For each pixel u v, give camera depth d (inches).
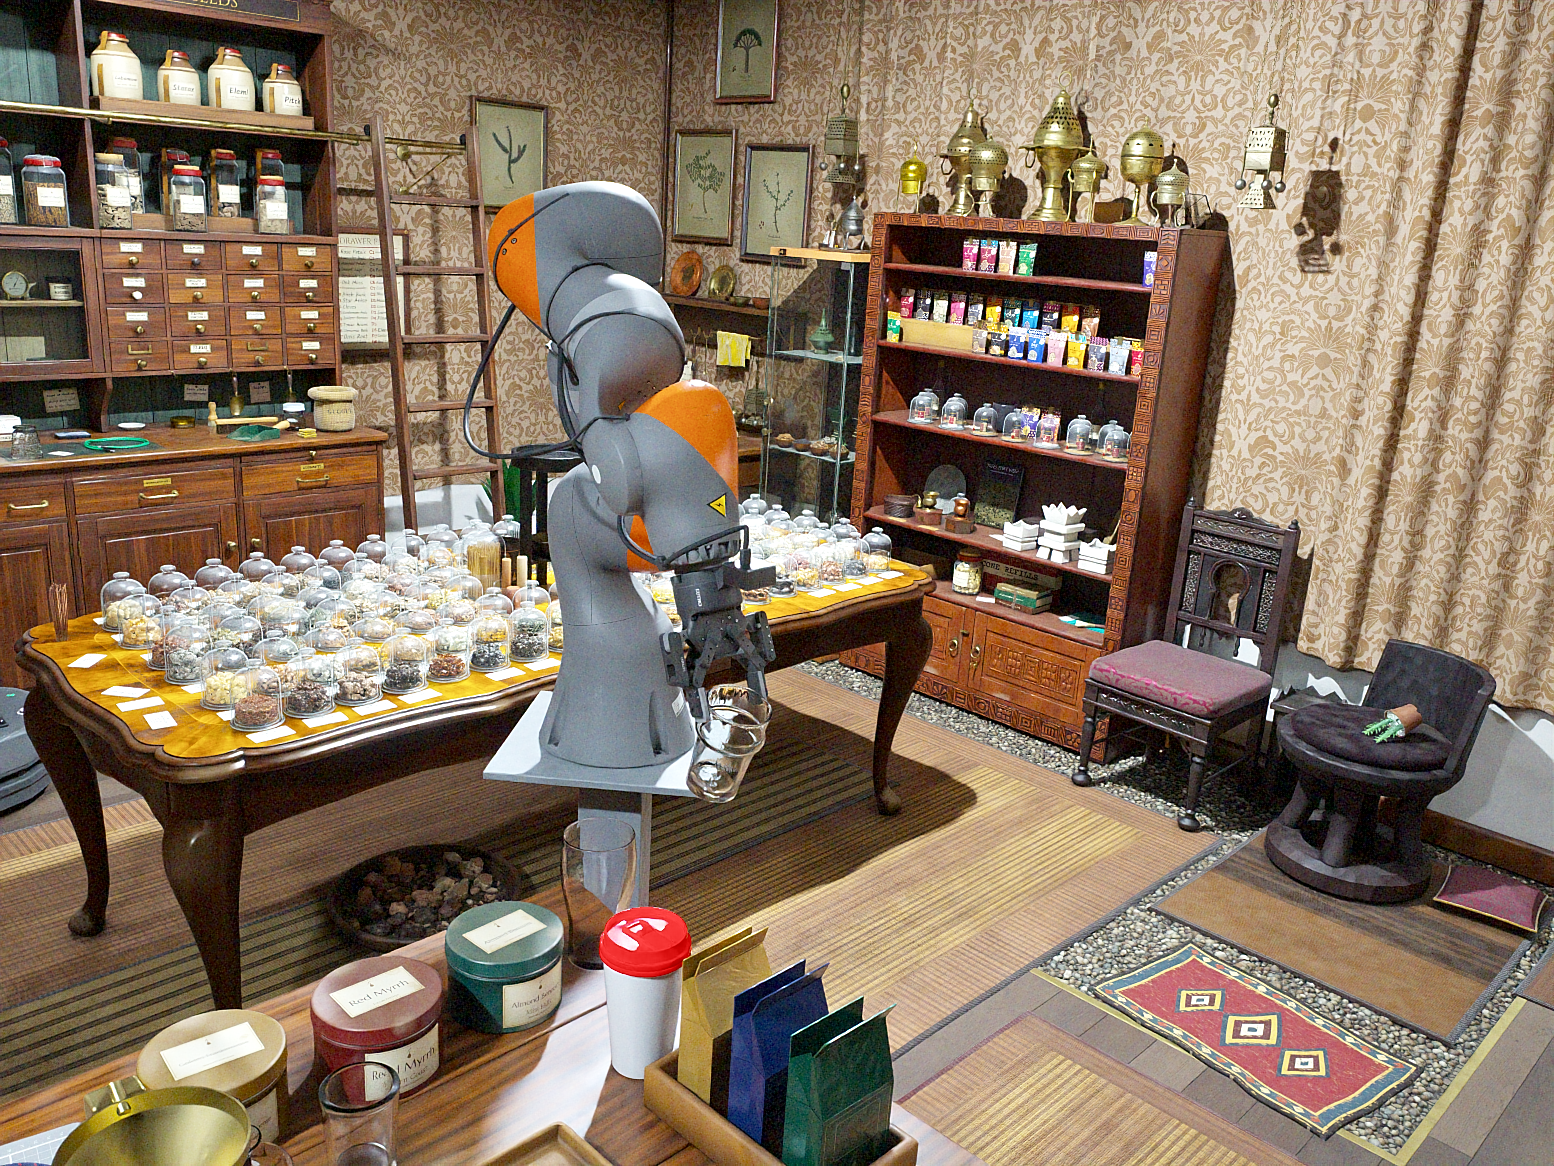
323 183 179.37
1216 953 126.85
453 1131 45.28
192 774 86.11
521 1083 47.97
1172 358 156.94
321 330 182.77
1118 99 166.41
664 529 53.63
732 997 45.71
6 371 155.39
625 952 46.63
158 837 135.61
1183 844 148.71
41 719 109.24
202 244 168.15
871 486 196.37
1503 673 144.11
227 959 93.09
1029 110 176.71
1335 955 127.19
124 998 108.39
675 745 74.60
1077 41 169.91
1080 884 138.04
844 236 191.48
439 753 101.80
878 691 192.43
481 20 199.05
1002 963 122.20
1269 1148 99.28
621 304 57.02
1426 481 146.25
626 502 53.08
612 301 57.14
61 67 157.16
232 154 172.75
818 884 134.62
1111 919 131.85
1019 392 184.40
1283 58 150.94
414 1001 47.16
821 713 181.37
